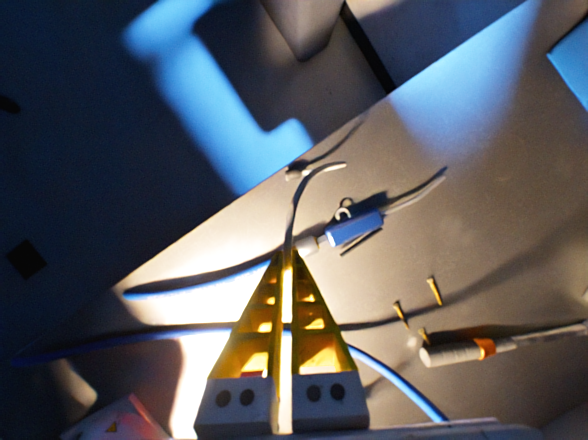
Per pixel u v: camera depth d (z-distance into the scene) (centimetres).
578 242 34.5
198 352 35.4
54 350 34.8
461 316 35.6
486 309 35.6
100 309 34.1
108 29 109.5
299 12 78.7
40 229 121.4
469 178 32.8
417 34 79.8
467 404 37.8
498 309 35.6
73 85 112.5
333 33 112.2
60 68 111.3
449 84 31.1
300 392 6.8
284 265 14.3
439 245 34.0
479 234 33.9
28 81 111.6
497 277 34.9
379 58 104.9
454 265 34.5
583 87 30.9
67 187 118.9
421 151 32.2
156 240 123.7
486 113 31.7
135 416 35.0
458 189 33.0
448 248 34.1
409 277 34.6
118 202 120.5
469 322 35.8
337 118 117.6
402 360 36.4
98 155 117.2
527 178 33.0
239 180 120.5
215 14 109.9
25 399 35.8
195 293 34.1
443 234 33.8
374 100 116.8
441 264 34.4
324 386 6.9
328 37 104.3
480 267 34.6
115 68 111.9
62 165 117.4
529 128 32.1
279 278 12.1
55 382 35.6
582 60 30.3
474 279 34.9
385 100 31.2
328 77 114.9
